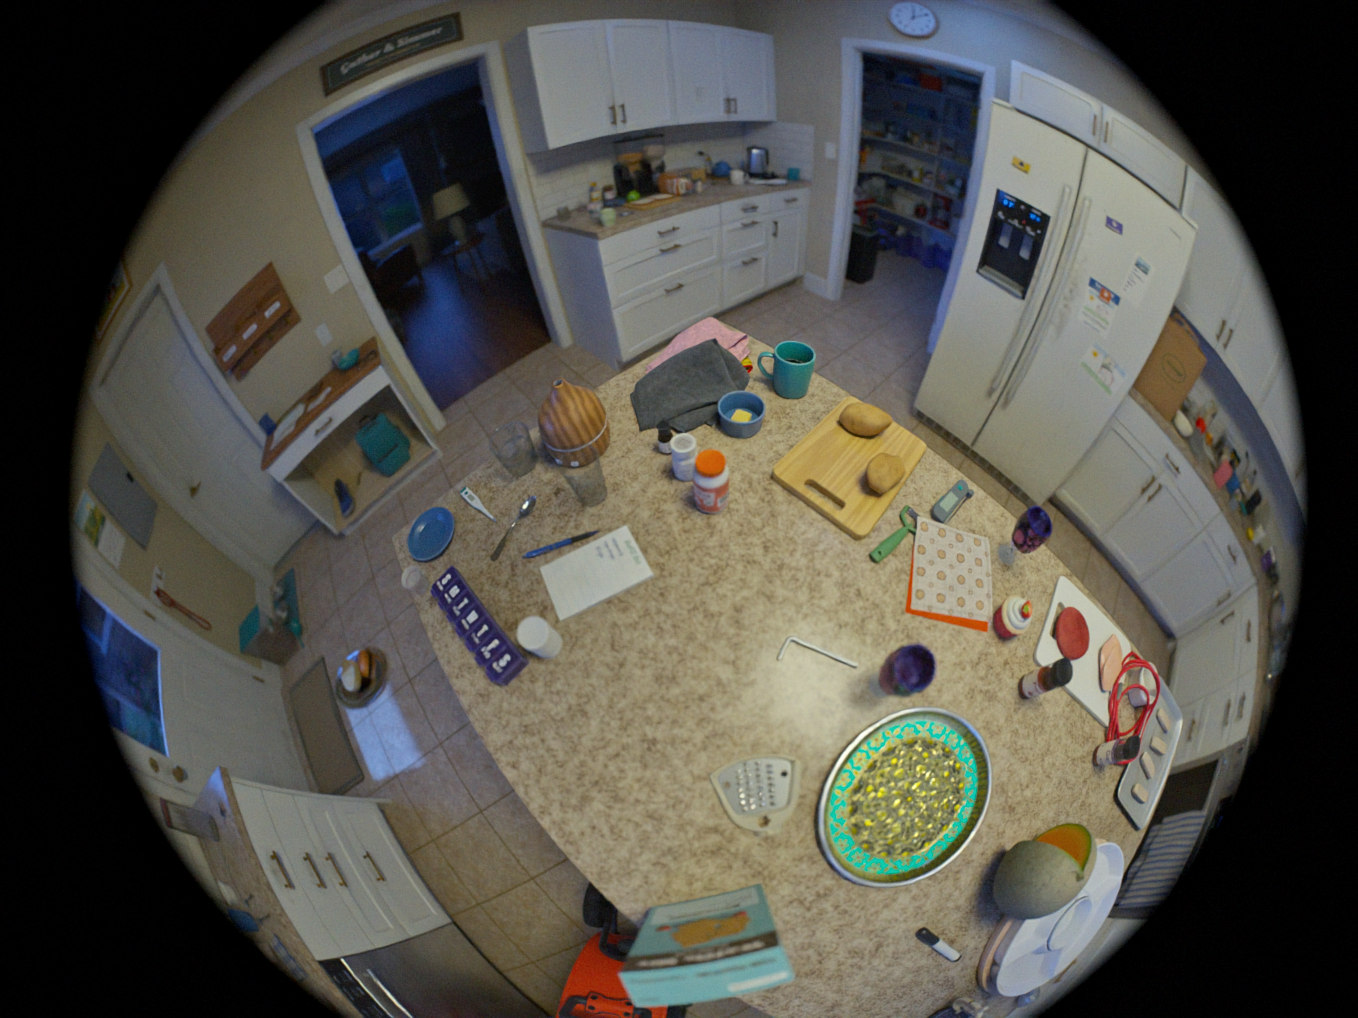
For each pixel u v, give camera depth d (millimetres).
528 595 617
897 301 2744
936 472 694
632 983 159
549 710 513
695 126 1887
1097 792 282
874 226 3159
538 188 1658
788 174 2071
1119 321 719
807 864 365
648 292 1997
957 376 1580
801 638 552
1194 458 639
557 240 1846
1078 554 1434
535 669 549
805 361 801
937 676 491
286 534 1738
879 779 421
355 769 1094
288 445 1223
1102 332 817
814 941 283
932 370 1683
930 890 296
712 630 571
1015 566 567
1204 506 627
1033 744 389
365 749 1169
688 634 570
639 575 619
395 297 3982
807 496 663
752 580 609
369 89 578
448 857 937
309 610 1562
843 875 345
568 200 1831
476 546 674
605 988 370
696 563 632
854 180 1910
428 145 3379
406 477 1988
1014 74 454
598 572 625
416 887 719
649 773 460
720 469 597
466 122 3216
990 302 1206
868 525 624
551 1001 536
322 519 1584
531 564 648
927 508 652
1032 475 1480
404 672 1398
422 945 452
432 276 4120
